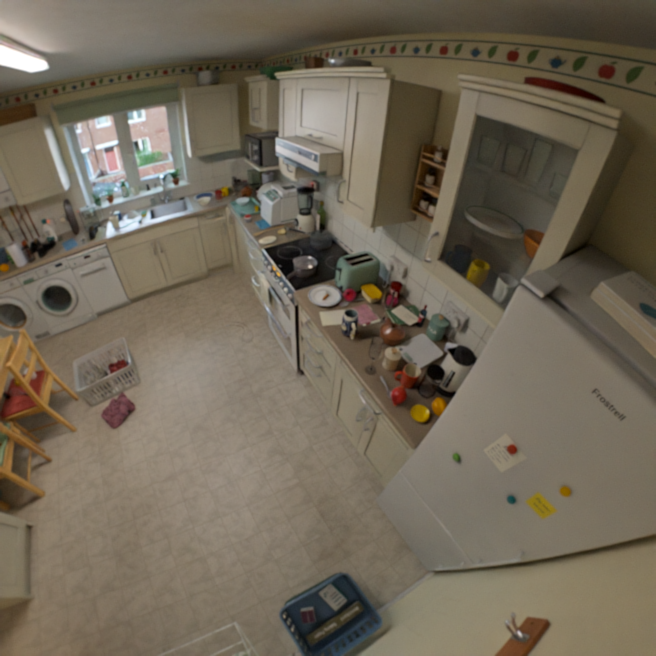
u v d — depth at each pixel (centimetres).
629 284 51.2
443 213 101.7
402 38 110.4
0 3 34.3
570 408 48.8
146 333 266.5
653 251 62.8
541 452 57.3
